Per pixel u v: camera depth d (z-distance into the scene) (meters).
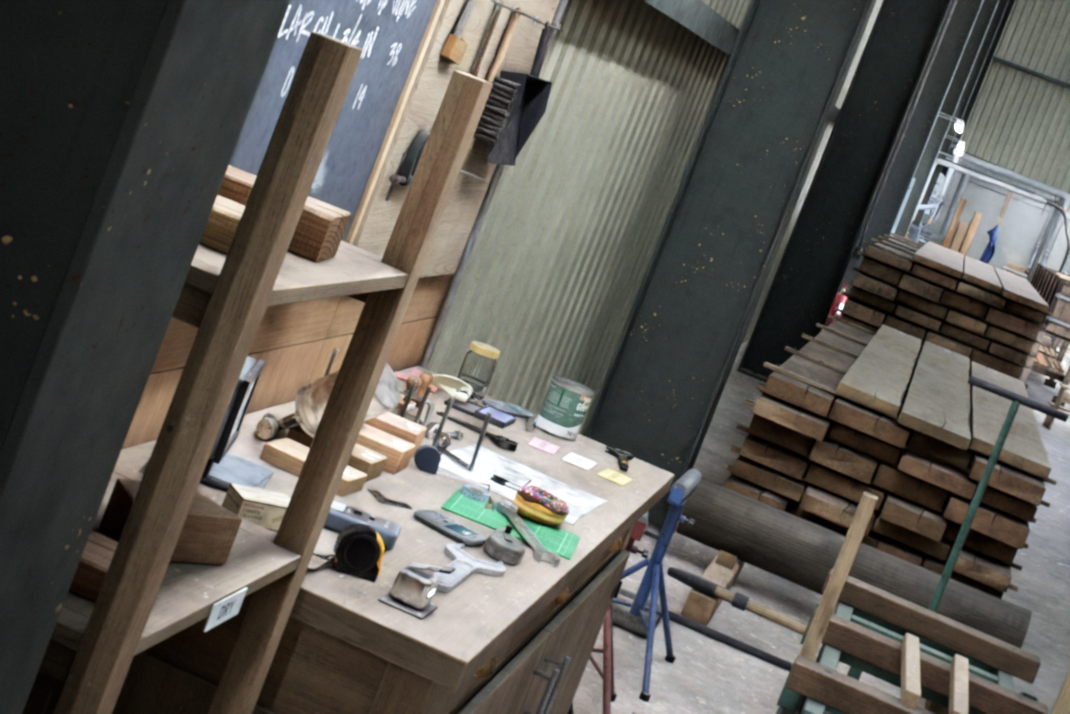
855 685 4.828
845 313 12.041
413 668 2.511
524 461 3.813
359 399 2.433
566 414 4.168
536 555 3.114
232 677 2.457
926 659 5.380
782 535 7.110
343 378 2.437
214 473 2.858
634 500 3.843
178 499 1.910
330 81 1.887
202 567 2.256
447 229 4.126
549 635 3.376
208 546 2.261
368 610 2.551
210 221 2.043
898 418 7.644
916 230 29.792
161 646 2.632
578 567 3.236
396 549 2.878
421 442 3.526
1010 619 6.968
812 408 7.664
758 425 7.798
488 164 4.251
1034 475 7.690
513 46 4.071
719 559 7.018
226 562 2.306
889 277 12.105
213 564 2.277
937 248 15.211
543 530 3.315
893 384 8.463
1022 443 8.090
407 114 3.536
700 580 6.506
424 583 2.611
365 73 3.222
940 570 7.594
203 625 2.621
